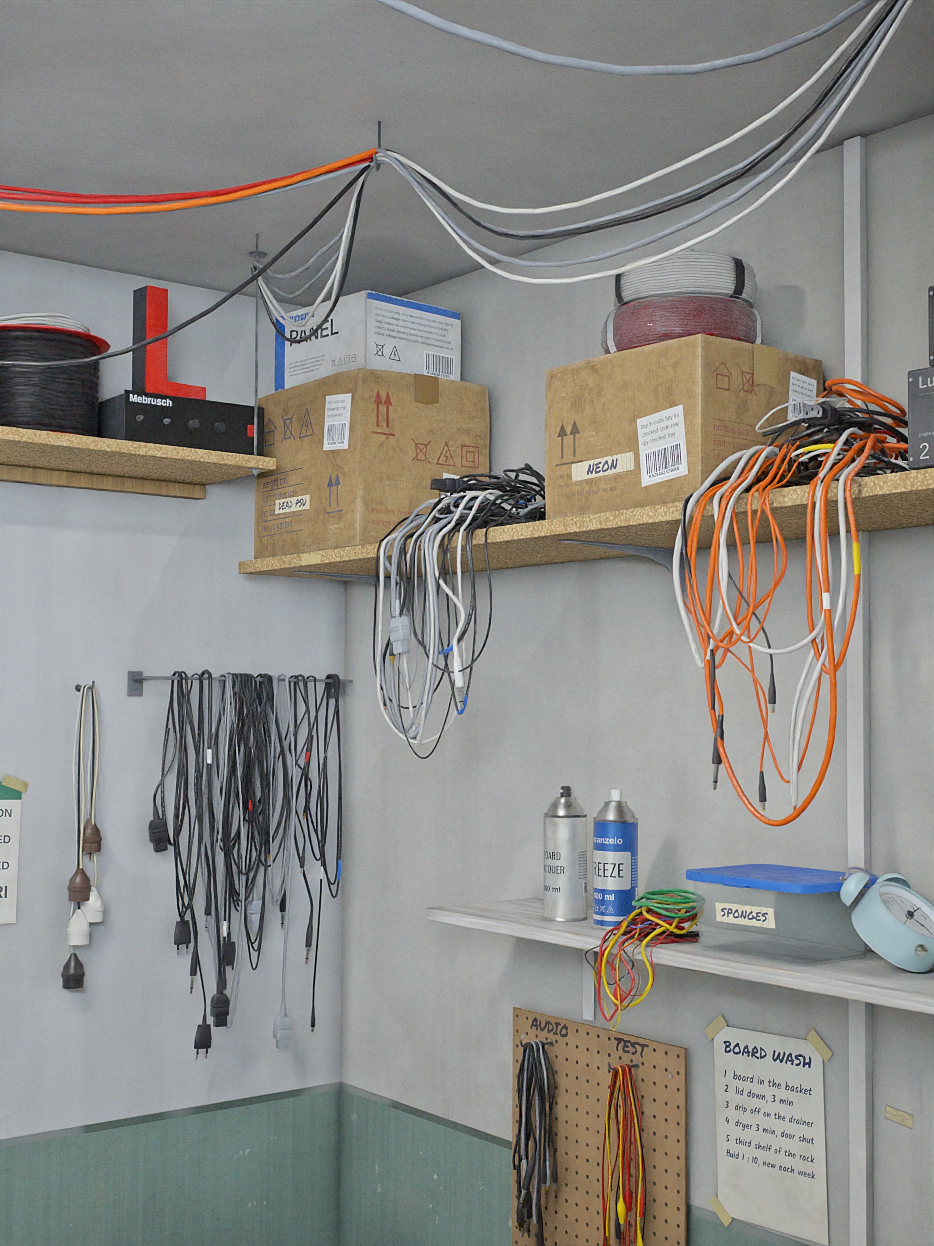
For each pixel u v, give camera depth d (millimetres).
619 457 2113
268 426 2832
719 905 2054
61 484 2733
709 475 2008
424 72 1937
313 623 3075
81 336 2541
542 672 2642
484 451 2731
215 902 2830
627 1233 2415
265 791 2896
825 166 2201
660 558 2356
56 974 2728
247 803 2942
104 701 2800
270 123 2111
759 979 1955
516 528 2239
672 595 2408
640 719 2454
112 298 2836
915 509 1874
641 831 2444
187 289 2930
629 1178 2379
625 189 1753
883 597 2098
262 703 2964
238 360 2992
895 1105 2056
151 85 1983
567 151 2211
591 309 2576
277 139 2171
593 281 2574
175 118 2095
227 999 2832
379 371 2612
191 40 1848
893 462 1819
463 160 2250
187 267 2812
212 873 2830
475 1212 2732
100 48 1872
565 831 2350
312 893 3053
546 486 2227
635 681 2466
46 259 2761
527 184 2352
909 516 1943
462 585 2823
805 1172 2165
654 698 2431
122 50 1877
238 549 2978
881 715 2095
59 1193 2717
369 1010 3008
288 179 2050
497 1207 2686
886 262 2113
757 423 2069
